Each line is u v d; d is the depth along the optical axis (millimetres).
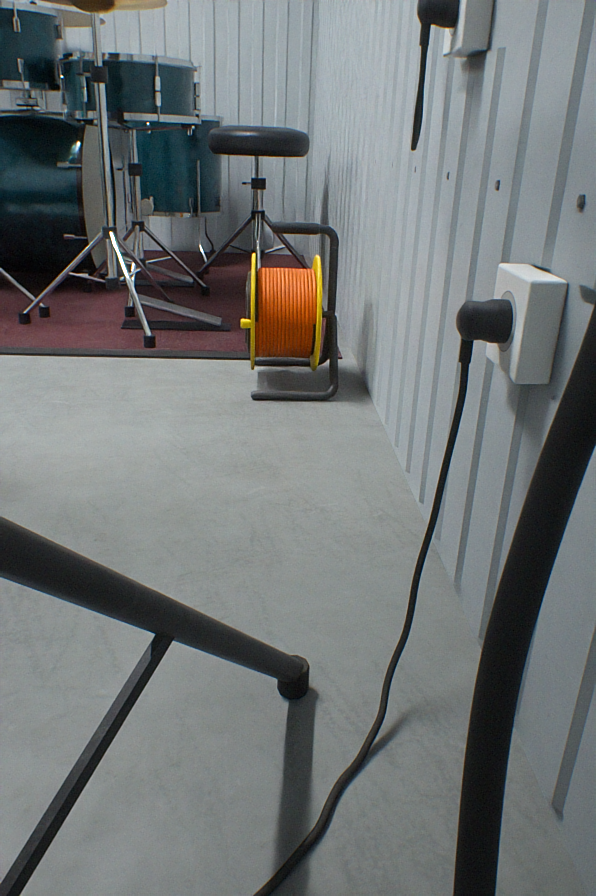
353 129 1757
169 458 1158
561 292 548
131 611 393
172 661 711
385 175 1304
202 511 998
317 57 2897
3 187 2092
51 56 1973
